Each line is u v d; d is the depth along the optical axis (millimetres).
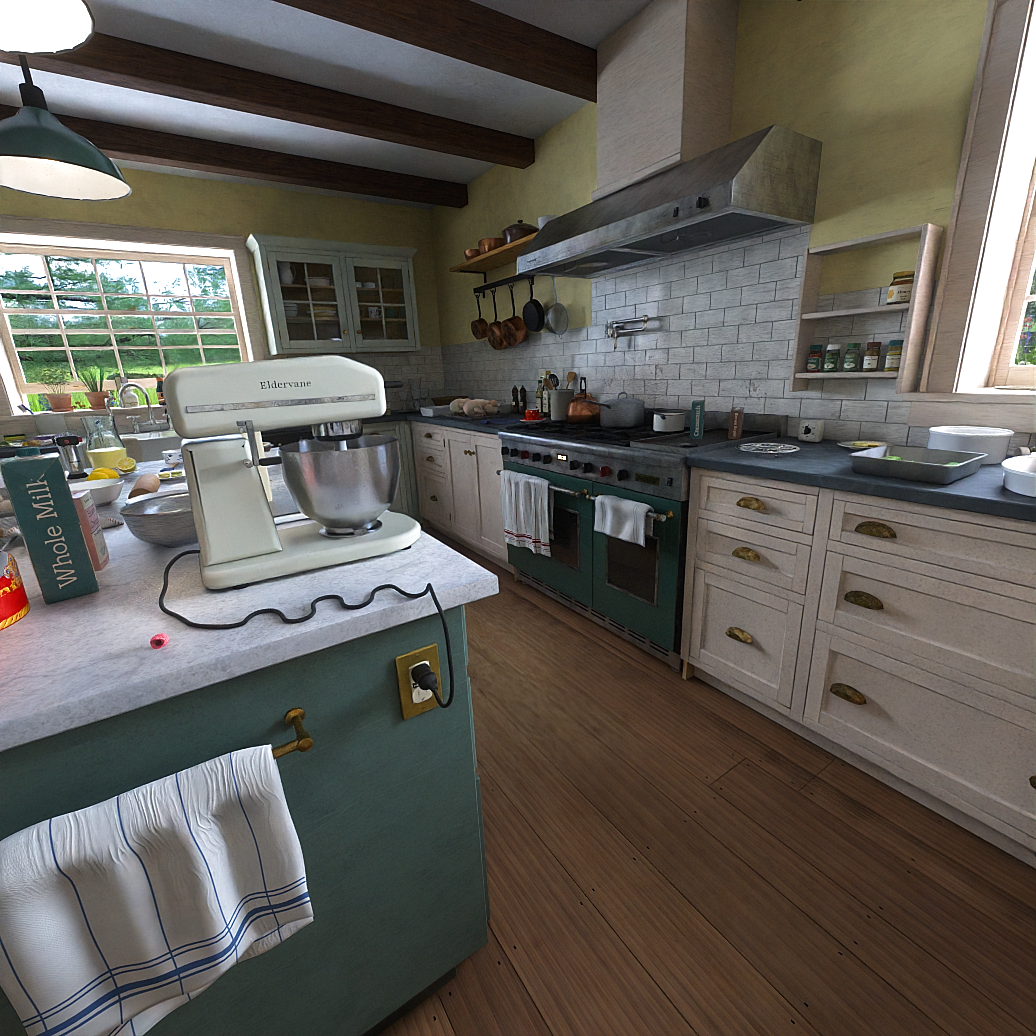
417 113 2634
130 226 3229
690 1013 989
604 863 1293
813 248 1778
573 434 2477
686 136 1924
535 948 1111
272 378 783
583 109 2668
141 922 567
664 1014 989
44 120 1327
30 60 1897
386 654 762
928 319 1636
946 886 1201
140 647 637
